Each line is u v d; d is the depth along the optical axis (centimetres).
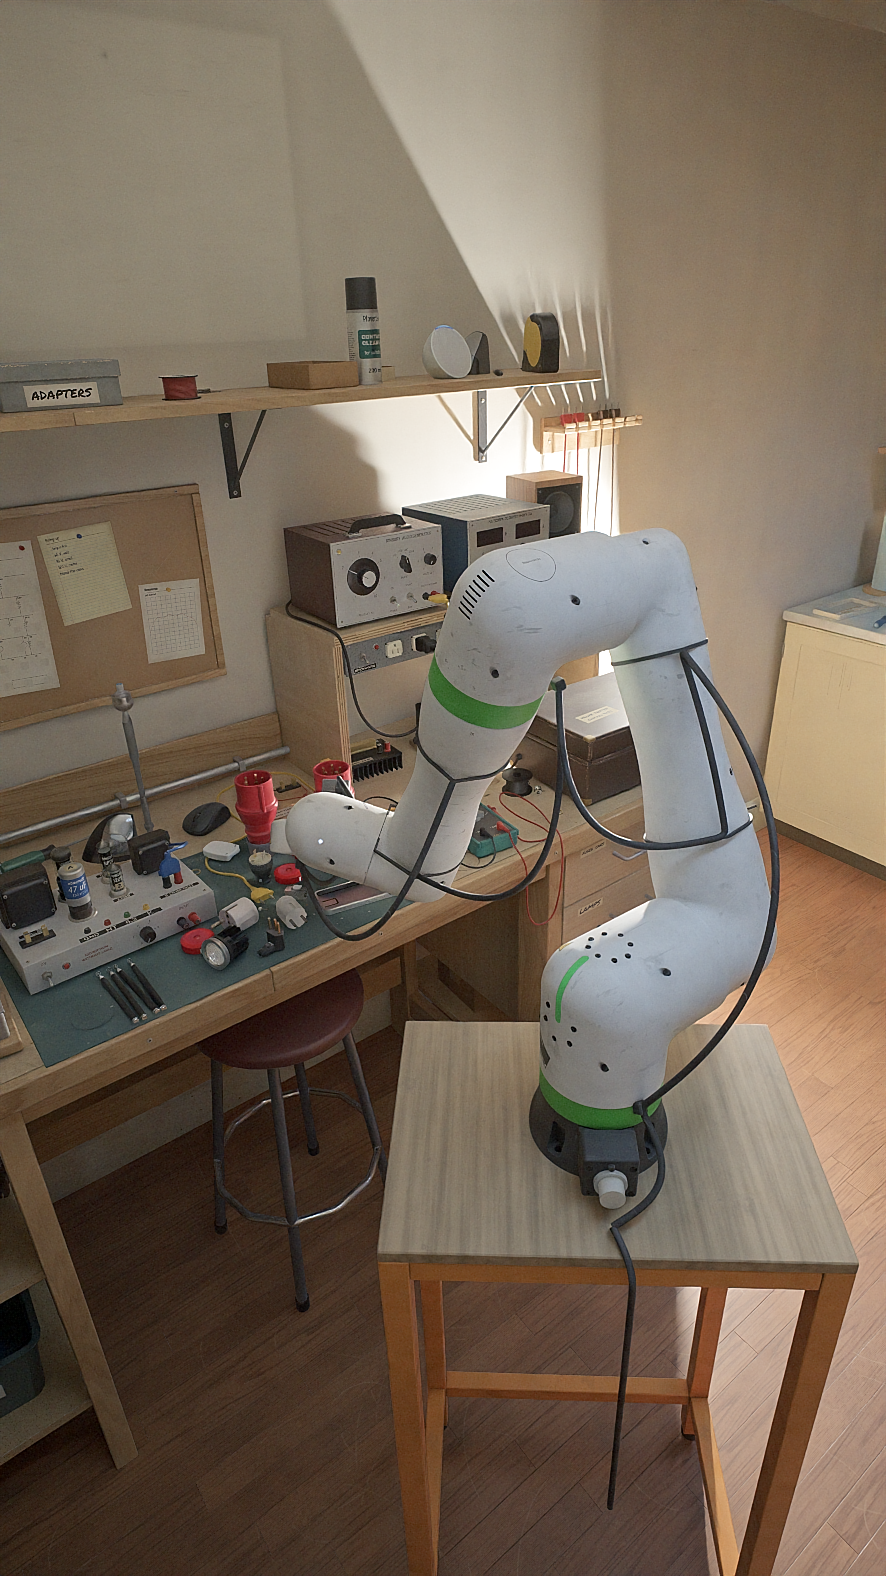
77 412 128.4
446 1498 150.0
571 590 84.5
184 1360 171.4
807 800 312.2
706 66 203.3
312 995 165.5
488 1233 91.1
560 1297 180.1
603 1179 90.8
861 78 234.2
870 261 262.8
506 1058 112.6
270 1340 174.3
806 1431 100.5
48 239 139.9
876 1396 162.0
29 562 153.5
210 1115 222.6
